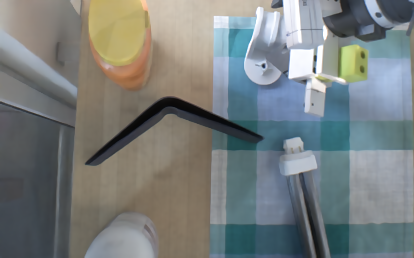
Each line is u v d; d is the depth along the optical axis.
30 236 1.351
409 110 0.670
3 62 0.659
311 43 0.525
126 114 0.678
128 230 0.492
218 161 0.663
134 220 0.563
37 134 1.402
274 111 0.674
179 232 0.646
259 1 0.706
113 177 0.662
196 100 0.680
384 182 0.652
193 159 0.665
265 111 0.675
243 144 0.666
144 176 0.662
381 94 0.675
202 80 0.686
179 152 0.667
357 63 0.561
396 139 0.663
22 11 0.545
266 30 0.660
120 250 0.474
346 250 0.635
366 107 0.672
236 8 0.705
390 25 0.540
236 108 0.676
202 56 0.692
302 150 0.639
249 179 0.657
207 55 0.692
